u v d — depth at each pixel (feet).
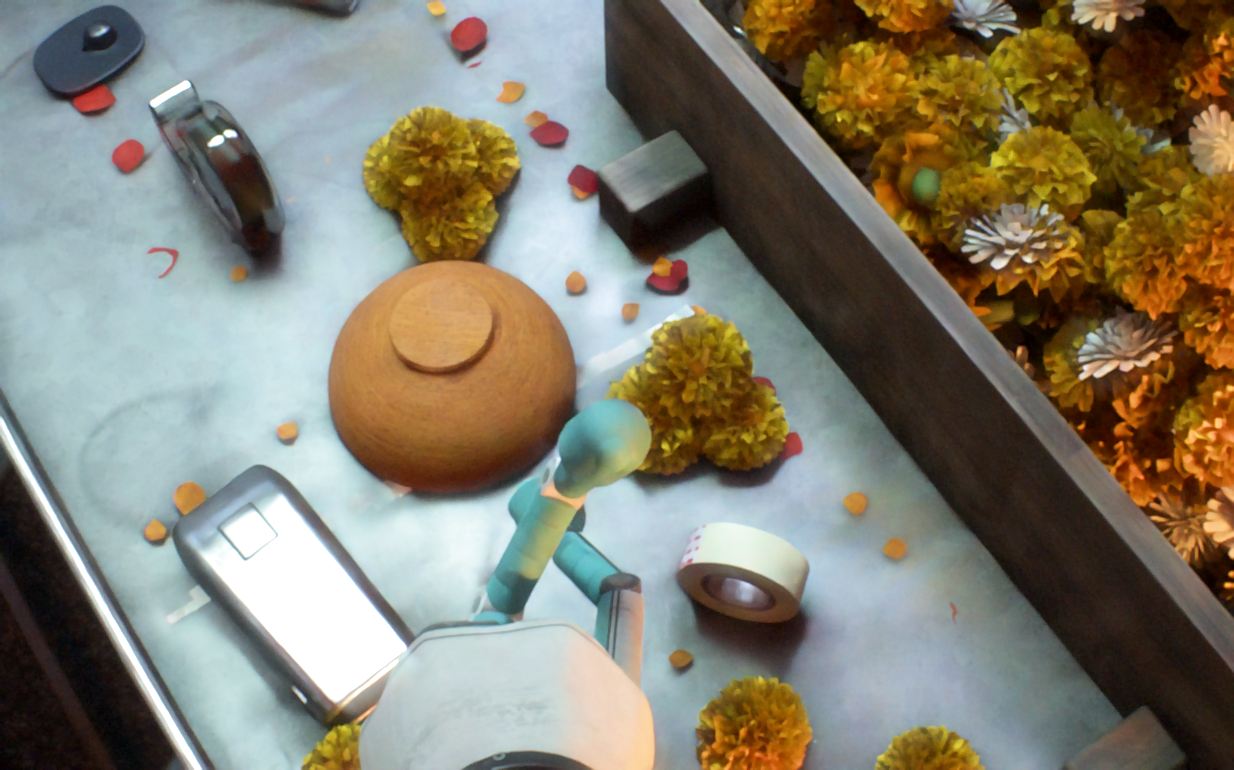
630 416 1.816
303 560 2.679
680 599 2.751
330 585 2.659
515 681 1.648
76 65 3.258
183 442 2.895
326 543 2.696
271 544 2.693
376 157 3.103
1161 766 2.485
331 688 2.579
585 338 2.980
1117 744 2.504
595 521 2.817
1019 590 2.748
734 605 2.703
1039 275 2.548
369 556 2.793
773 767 2.527
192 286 3.044
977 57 2.796
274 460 2.877
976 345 2.513
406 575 2.776
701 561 2.600
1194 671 2.362
